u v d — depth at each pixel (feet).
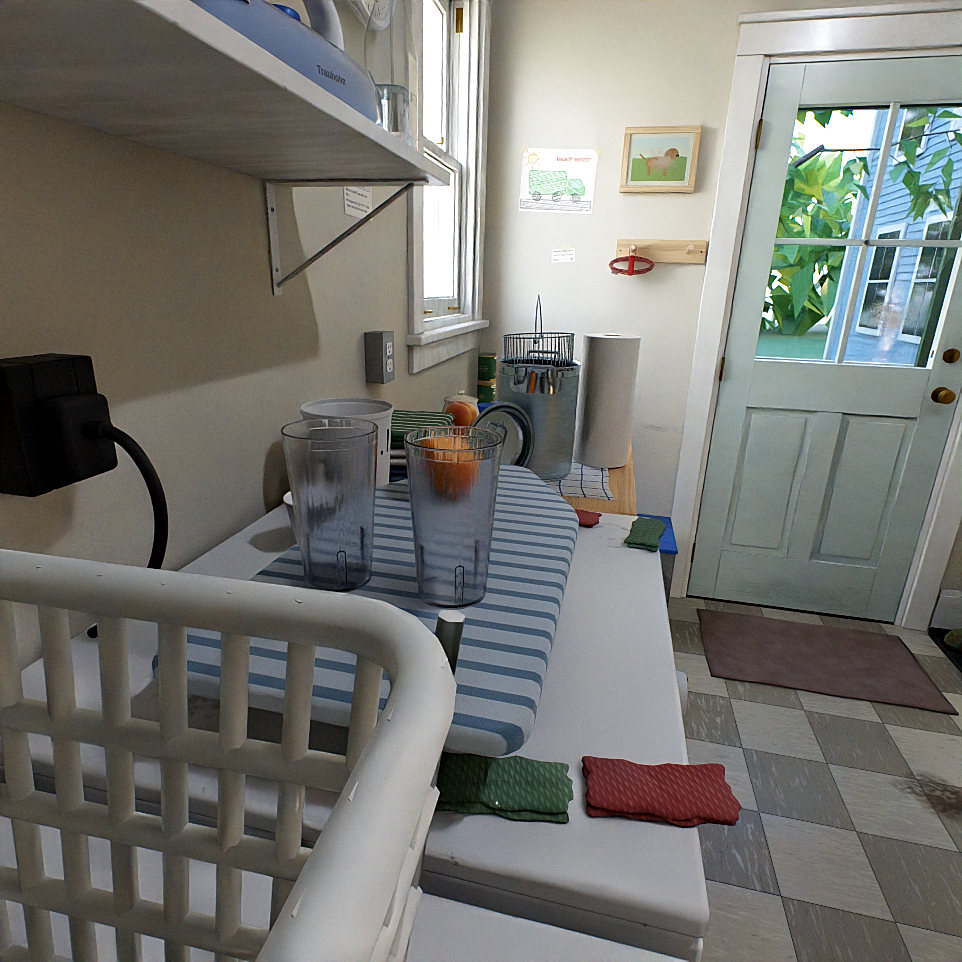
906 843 4.771
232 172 2.739
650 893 1.236
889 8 5.959
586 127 6.989
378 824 0.405
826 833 4.838
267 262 3.076
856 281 6.854
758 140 6.608
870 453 7.379
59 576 0.729
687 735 5.856
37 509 1.954
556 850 1.324
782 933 4.074
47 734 0.794
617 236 7.266
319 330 3.682
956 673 6.943
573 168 7.147
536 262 7.573
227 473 2.922
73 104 1.729
